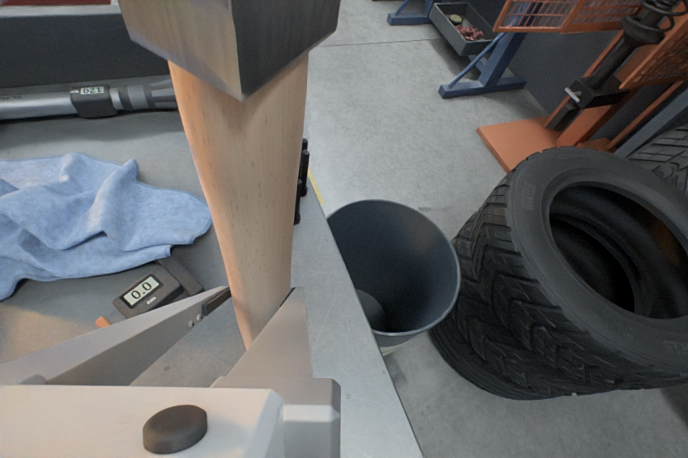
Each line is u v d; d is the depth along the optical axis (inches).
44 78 16.67
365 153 66.46
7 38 14.91
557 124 63.92
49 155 14.99
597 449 45.93
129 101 16.02
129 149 15.79
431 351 49.12
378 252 42.74
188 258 13.62
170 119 17.06
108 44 16.40
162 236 12.82
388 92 76.83
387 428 11.70
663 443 47.64
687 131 42.38
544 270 29.53
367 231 39.43
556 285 28.95
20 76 16.26
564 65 76.00
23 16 14.50
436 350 49.30
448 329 44.76
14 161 14.32
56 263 12.40
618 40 60.74
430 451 42.82
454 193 64.81
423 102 76.95
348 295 13.87
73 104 15.36
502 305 33.23
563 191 44.62
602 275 48.74
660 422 49.04
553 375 34.68
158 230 13.12
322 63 78.42
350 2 93.68
